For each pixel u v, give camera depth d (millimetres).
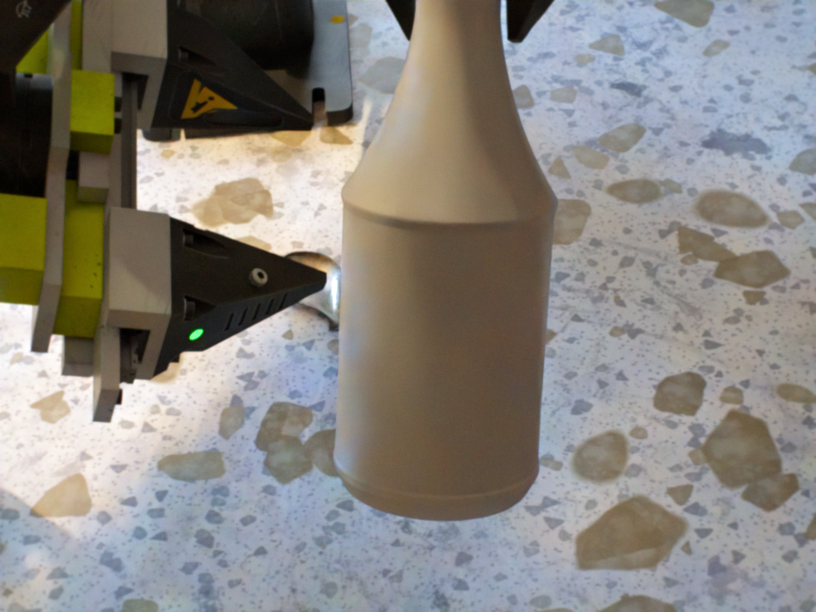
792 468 742
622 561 710
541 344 616
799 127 929
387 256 586
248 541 734
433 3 579
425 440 601
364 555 723
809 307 819
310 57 998
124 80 592
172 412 797
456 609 698
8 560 736
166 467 770
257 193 920
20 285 514
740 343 804
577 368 799
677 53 991
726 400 776
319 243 883
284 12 980
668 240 865
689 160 914
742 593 693
